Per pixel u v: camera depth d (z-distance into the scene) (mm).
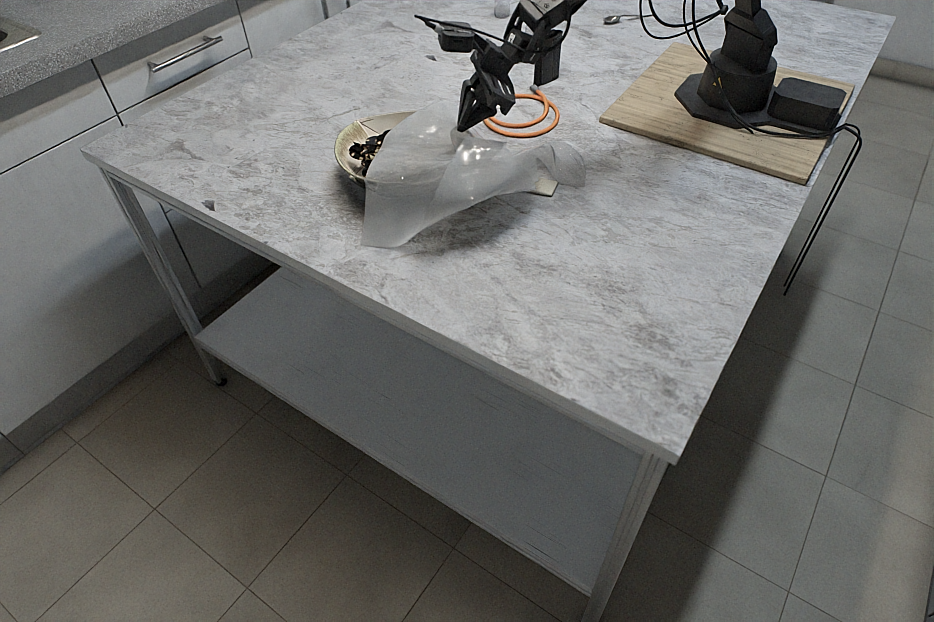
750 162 1095
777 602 1335
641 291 904
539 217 1025
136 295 1633
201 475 1571
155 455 1613
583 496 1269
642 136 1183
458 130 1031
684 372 803
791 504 1483
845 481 1520
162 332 1837
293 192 1087
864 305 1913
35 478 1576
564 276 929
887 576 1366
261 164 1148
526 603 1345
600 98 1283
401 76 1368
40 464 1603
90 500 1532
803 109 1136
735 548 1415
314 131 1221
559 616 1326
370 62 1417
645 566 1393
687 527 1451
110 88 1360
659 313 874
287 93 1328
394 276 937
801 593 1346
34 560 1433
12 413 1478
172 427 1670
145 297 1659
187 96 1329
